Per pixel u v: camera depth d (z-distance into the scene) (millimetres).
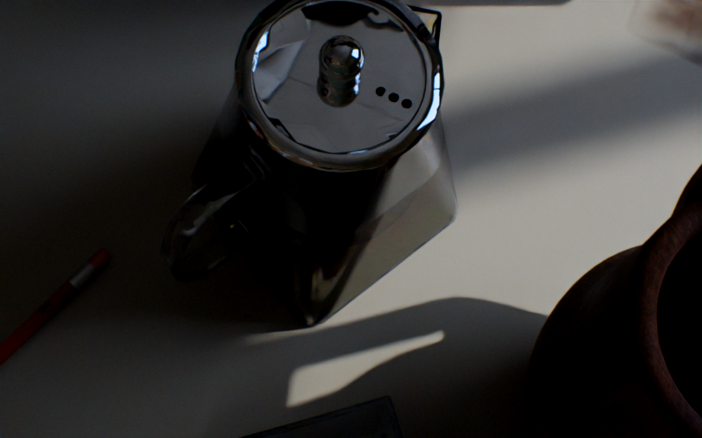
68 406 559
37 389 560
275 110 472
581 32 643
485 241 600
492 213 605
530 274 596
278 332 578
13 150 599
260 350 574
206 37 627
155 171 601
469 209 605
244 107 471
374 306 585
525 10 645
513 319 587
